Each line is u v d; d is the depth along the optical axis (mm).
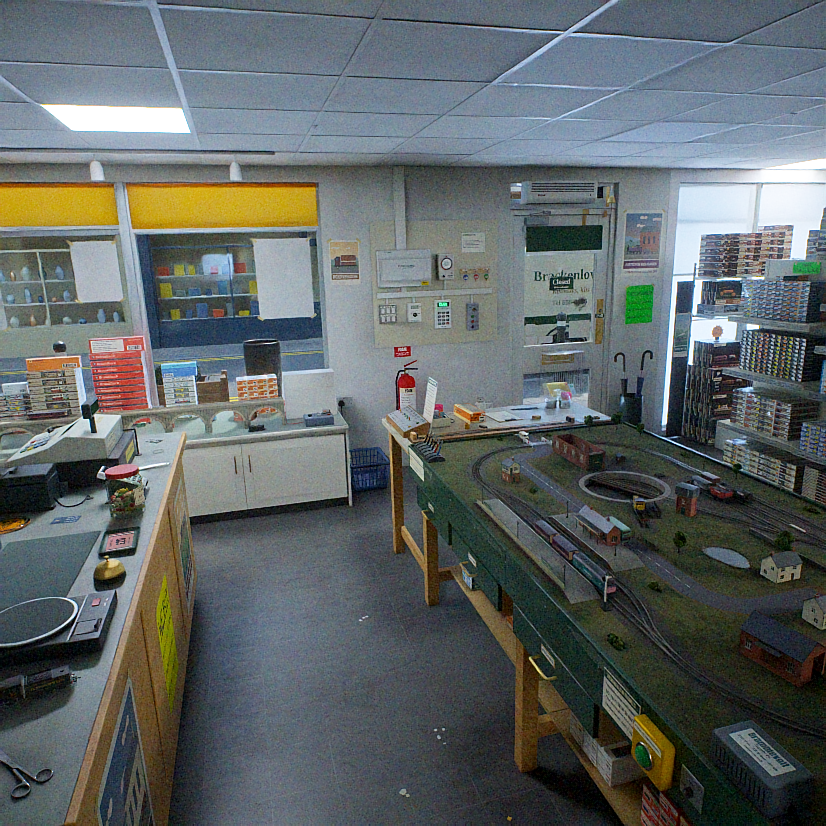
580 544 2040
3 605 1617
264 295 4846
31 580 1740
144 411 4152
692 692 1350
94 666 1368
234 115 2934
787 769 1065
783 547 1879
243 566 3724
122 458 2558
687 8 1771
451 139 3725
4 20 1715
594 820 2005
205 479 4231
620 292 5567
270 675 2746
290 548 3937
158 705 1928
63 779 1071
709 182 5581
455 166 4908
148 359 4702
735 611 1641
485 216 5074
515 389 5569
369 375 5126
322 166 4651
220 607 3293
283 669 2784
